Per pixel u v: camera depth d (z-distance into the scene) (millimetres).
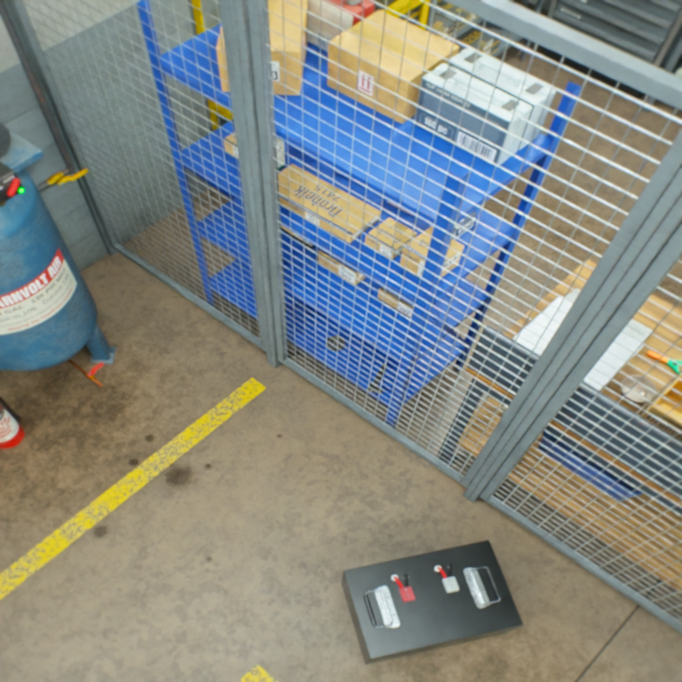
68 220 3334
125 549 2969
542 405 2155
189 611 2855
